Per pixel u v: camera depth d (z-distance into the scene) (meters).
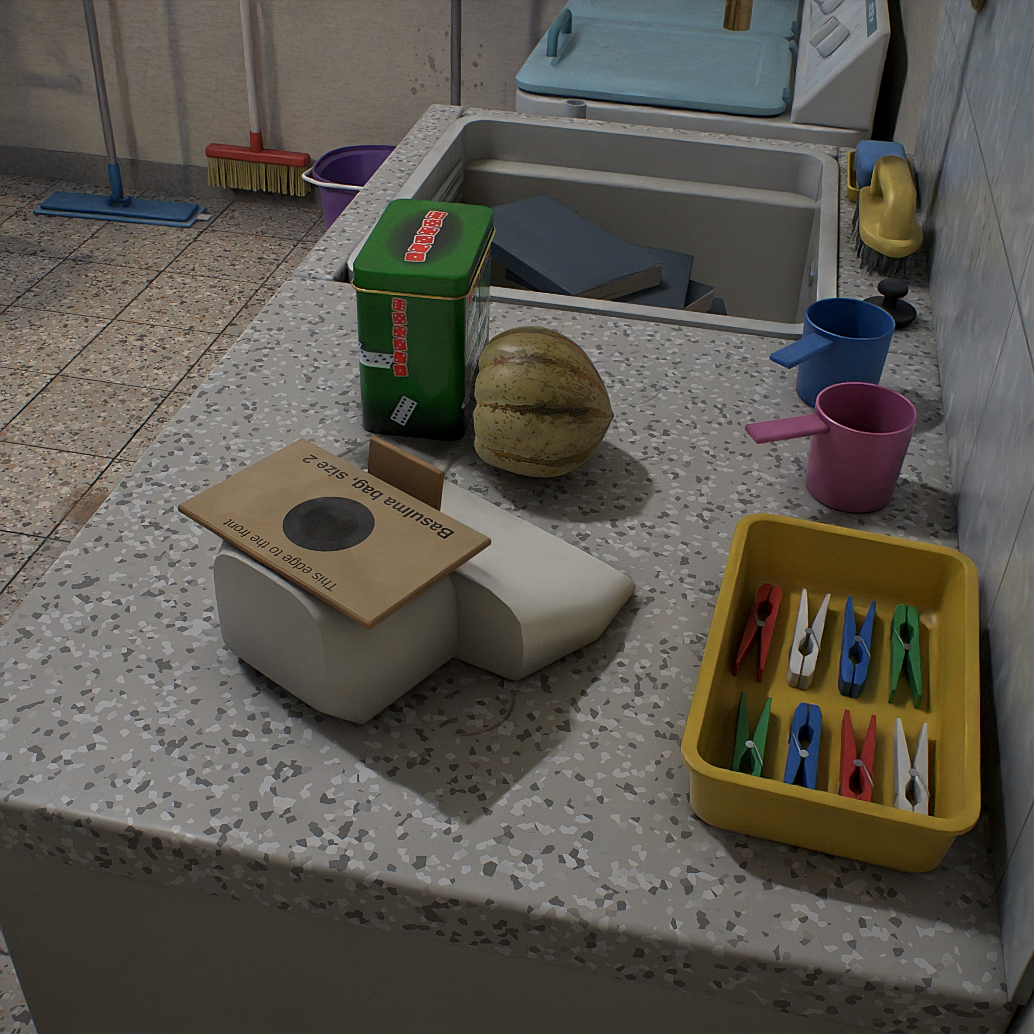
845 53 1.610
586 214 1.362
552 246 1.215
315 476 0.658
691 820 0.597
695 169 1.338
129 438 2.397
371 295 0.795
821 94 1.610
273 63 3.094
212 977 0.659
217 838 0.579
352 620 0.595
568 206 1.361
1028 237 0.709
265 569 0.604
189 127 3.239
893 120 1.673
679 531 0.779
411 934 0.582
